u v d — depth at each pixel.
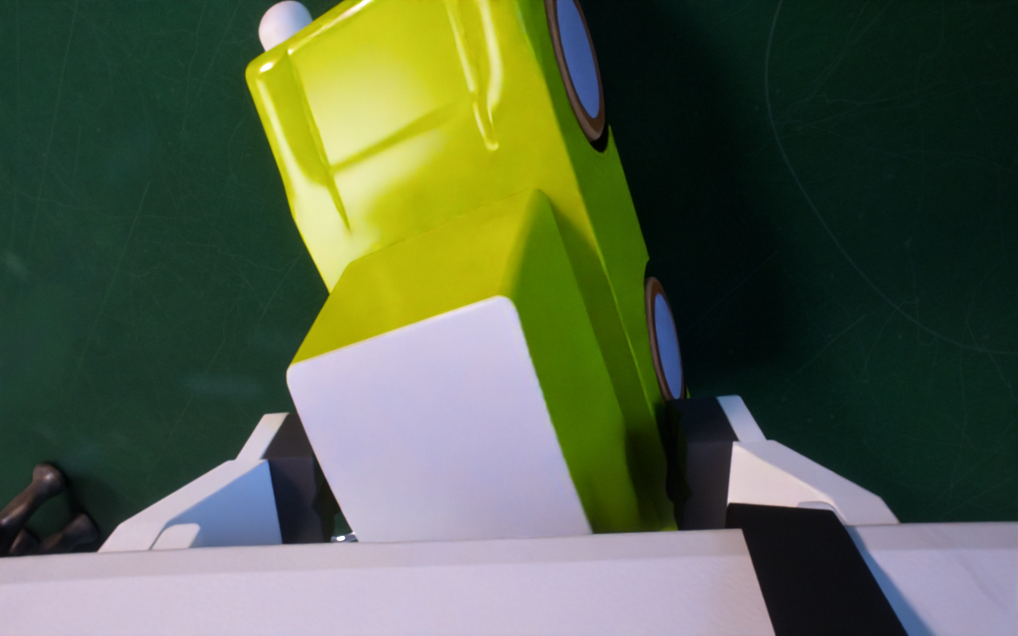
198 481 0.107
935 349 0.145
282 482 0.114
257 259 0.192
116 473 0.269
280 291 0.195
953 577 0.070
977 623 0.065
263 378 0.215
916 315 0.143
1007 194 0.127
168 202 0.191
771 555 0.072
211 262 0.198
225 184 0.182
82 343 0.235
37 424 0.269
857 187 0.134
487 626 0.067
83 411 0.255
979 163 0.126
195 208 0.189
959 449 0.154
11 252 0.223
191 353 0.220
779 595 0.066
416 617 0.069
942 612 0.067
